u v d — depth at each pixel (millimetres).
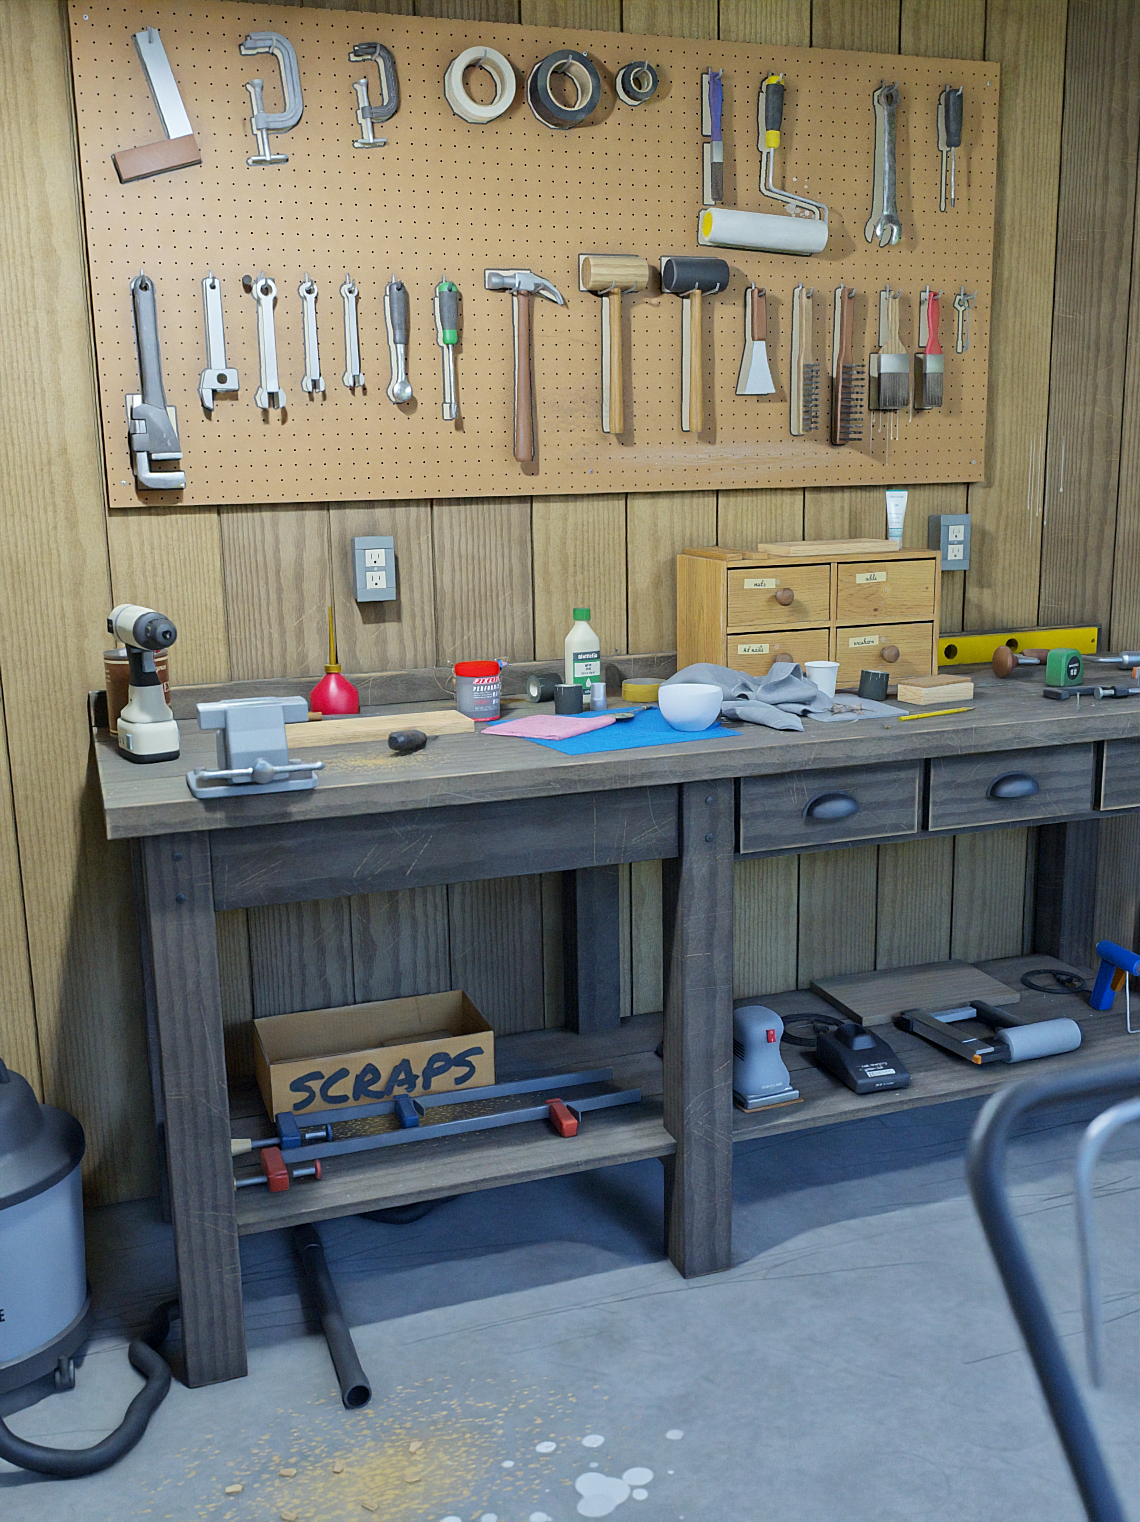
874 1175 2730
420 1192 2238
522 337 2573
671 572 2810
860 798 2335
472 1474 1954
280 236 2432
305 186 2430
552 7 2532
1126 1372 2140
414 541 2632
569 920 2809
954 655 2994
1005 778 2412
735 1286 2378
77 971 2579
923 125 2780
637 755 2171
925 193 2809
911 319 2851
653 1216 2599
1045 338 2987
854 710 2475
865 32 2732
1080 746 2461
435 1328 2280
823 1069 2639
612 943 2801
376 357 2523
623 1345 2228
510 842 2160
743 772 2218
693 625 2729
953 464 2944
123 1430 2007
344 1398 2082
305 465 2518
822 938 3088
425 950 2792
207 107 2357
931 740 2320
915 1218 2576
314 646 2609
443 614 2676
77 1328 2166
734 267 2709
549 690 2625
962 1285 2369
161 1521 1878
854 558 2679
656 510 2775
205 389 2404
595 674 2613
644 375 2691
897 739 2298
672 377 2710
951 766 2382
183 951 2014
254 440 2482
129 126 2325
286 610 2580
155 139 2341
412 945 2781
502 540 2686
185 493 2461
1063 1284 2366
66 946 2564
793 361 2784
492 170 2527
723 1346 2221
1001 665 2789
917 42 2770
